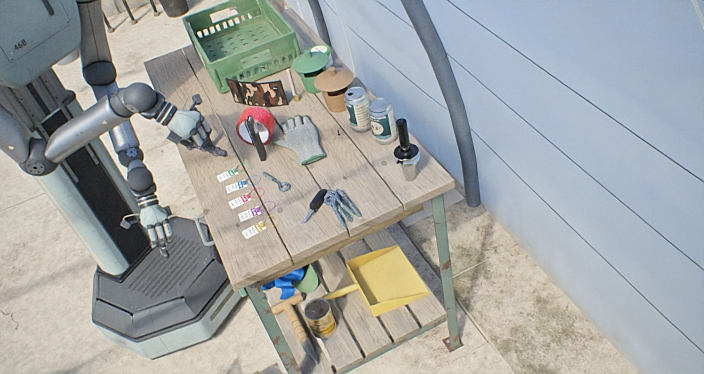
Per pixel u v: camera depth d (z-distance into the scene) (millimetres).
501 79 1661
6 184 3204
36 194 3098
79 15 1713
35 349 2374
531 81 1456
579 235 1825
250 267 1426
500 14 1304
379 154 1645
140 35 4226
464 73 1946
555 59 1213
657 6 705
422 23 1858
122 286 2190
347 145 1696
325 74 1776
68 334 2402
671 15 695
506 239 2375
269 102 1881
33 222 2940
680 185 1116
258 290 1498
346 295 2044
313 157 1649
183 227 2363
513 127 1831
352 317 1976
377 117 1597
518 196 2138
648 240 1439
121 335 2130
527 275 2237
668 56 792
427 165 1582
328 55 1981
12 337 2438
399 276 2062
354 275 2096
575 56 1106
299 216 1522
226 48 2204
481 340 2085
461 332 2121
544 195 1920
